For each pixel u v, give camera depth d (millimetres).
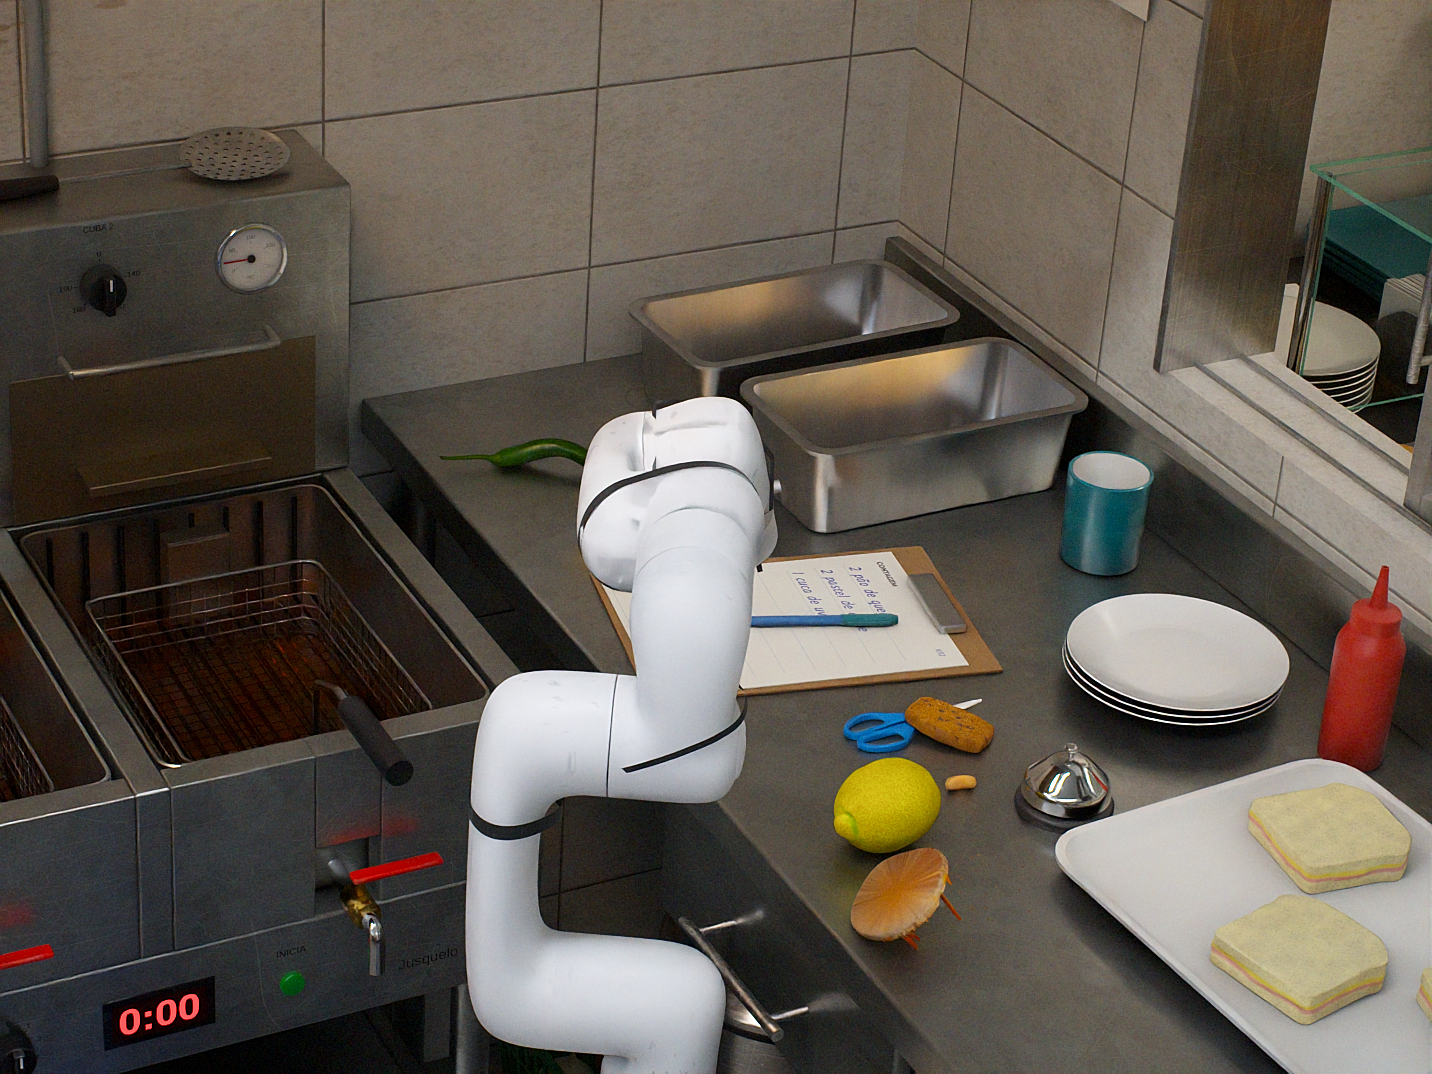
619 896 3702
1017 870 2525
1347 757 2678
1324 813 2570
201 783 2562
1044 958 2422
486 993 2078
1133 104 2995
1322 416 2955
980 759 2667
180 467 2926
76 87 2907
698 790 2006
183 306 2890
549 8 3107
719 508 2052
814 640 2814
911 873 2427
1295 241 3735
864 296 3341
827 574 2922
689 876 2690
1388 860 2526
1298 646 2867
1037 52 3129
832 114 3329
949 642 2827
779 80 3277
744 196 3324
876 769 2514
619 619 2827
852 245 3422
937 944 2429
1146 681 2749
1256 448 2913
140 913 2594
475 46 3087
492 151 3151
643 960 2090
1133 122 3000
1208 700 2722
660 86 3211
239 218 2875
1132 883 2512
